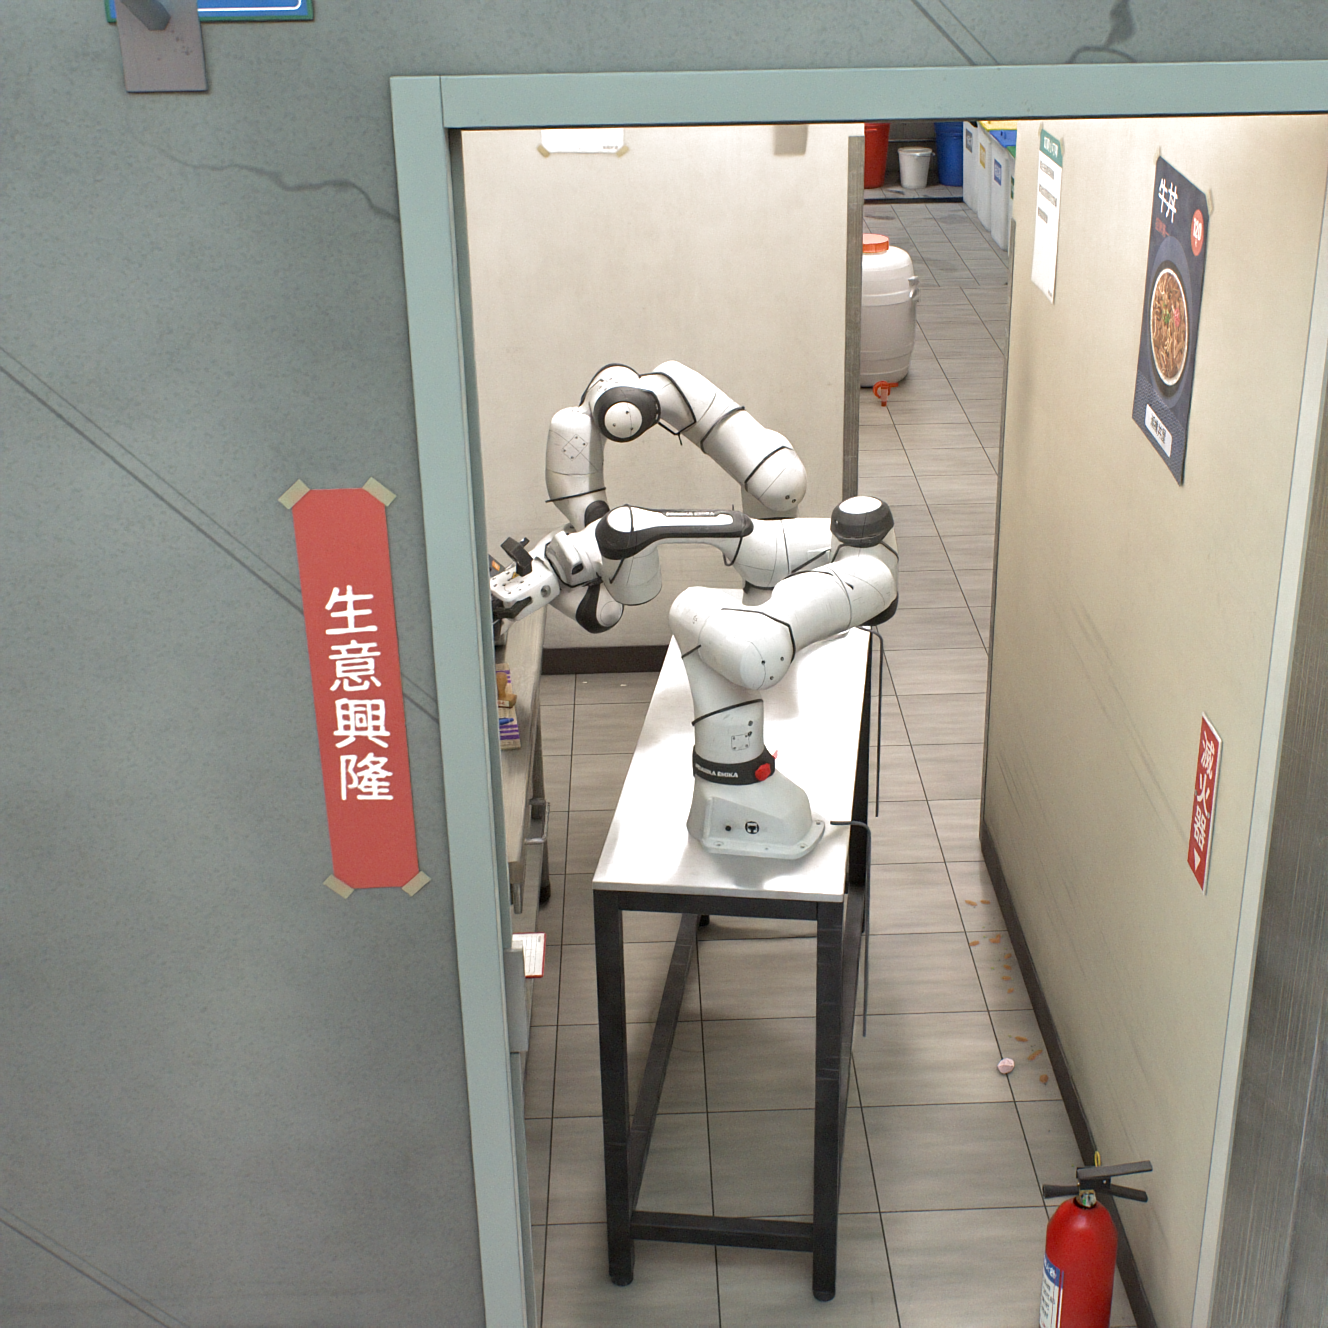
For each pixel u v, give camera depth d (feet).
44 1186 8.073
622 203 16.456
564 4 6.226
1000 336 28.683
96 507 6.860
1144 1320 10.409
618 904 9.876
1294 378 7.668
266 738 7.261
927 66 6.352
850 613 10.011
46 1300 8.323
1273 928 7.599
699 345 16.993
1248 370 8.246
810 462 17.481
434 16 6.225
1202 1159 9.277
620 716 17.423
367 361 6.682
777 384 17.168
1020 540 13.365
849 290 16.837
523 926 12.979
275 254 6.518
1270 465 7.991
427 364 6.667
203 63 6.238
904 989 13.512
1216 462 8.743
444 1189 8.165
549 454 11.900
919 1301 10.781
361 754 7.301
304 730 7.254
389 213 6.477
